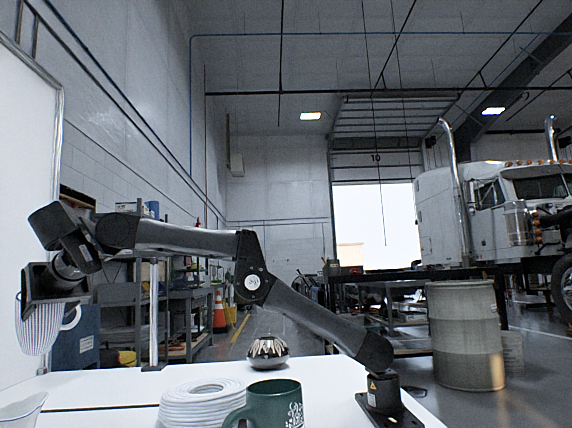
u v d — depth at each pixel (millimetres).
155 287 1109
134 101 4598
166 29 6291
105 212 3649
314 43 9677
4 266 950
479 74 10788
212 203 10770
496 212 6552
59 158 1200
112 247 644
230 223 14093
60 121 1211
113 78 3970
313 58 10272
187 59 7986
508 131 15114
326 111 13162
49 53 2772
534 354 3944
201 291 4715
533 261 6296
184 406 608
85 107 3318
